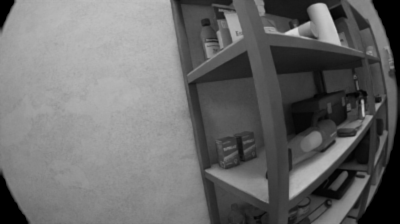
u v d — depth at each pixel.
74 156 0.584
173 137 0.733
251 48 0.352
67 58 0.607
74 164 0.579
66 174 0.559
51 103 0.568
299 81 1.045
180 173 0.726
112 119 0.657
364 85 1.428
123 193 0.635
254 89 0.898
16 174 0.451
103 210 0.592
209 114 0.798
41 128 0.540
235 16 0.543
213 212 0.701
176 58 0.771
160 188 0.690
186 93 0.749
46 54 0.569
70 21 0.616
